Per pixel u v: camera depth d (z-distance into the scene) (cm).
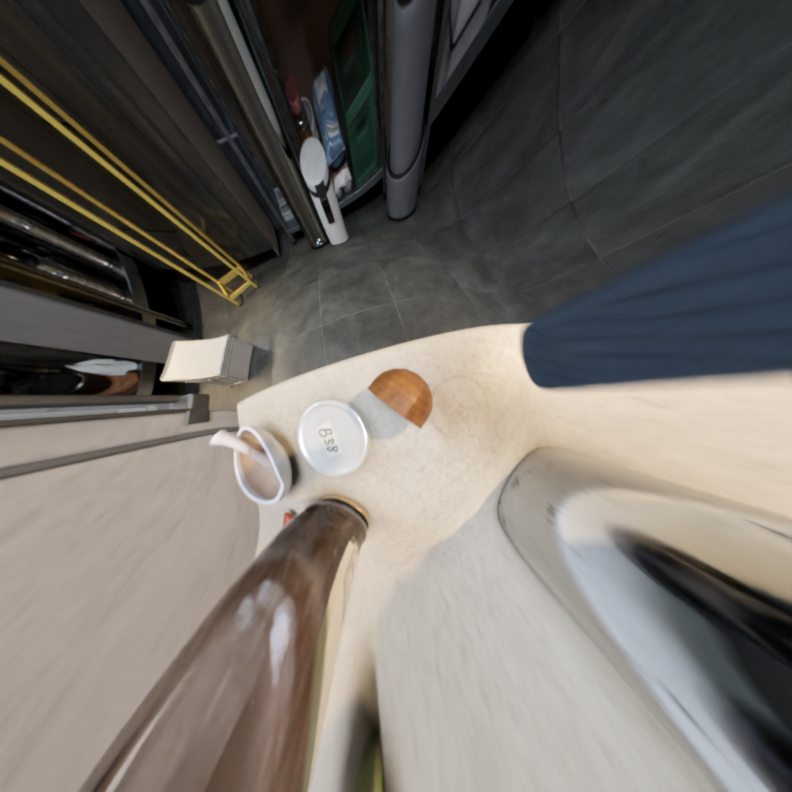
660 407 13.1
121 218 133.1
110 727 24.7
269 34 133.2
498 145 129.3
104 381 137.5
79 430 22.2
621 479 9.7
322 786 13.9
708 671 8.6
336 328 124.8
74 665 22.7
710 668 8.6
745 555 8.8
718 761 8.5
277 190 157.7
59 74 121.1
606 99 117.4
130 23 130.7
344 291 129.3
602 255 100.9
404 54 105.9
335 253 144.0
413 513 15.3
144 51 129.5
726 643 8.6
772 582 8.7
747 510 9.1
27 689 21.8
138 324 115.5
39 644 21.7
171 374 102.0
